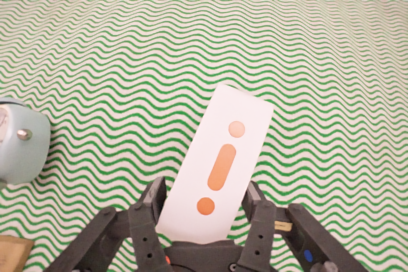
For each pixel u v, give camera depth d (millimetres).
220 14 235
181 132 192
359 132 196
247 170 109
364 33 244
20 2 250
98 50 218
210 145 113
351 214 170
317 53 223
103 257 60
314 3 255
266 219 75
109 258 64
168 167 182
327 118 199
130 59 213
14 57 218
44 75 209
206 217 102
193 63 213
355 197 175
